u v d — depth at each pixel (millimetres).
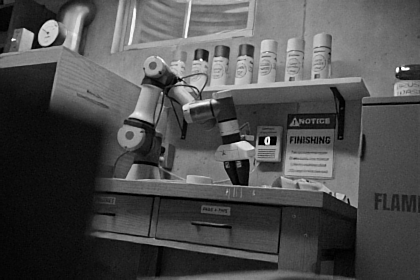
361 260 1057
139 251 1908
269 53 1688
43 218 79
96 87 1701
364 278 1044
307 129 1679
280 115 1749
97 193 91
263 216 1038
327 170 1607
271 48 1693
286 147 1701
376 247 1048
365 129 1125
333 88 1510
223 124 1374
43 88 2095
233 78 1892
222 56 1797
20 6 2343
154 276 1785
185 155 1914
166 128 1996
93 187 89
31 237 77
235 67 1900
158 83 1448
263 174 1724
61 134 82
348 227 1384
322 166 1619
